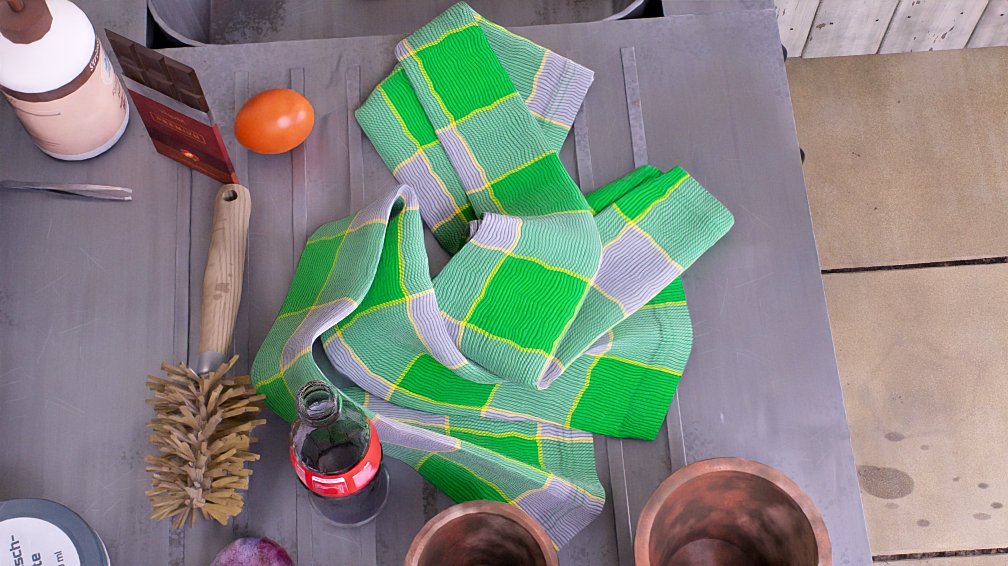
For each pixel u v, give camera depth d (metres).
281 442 0.919
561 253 0.917
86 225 0.982
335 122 1.013
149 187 0.993
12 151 1.005
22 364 0.942
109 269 0.968
